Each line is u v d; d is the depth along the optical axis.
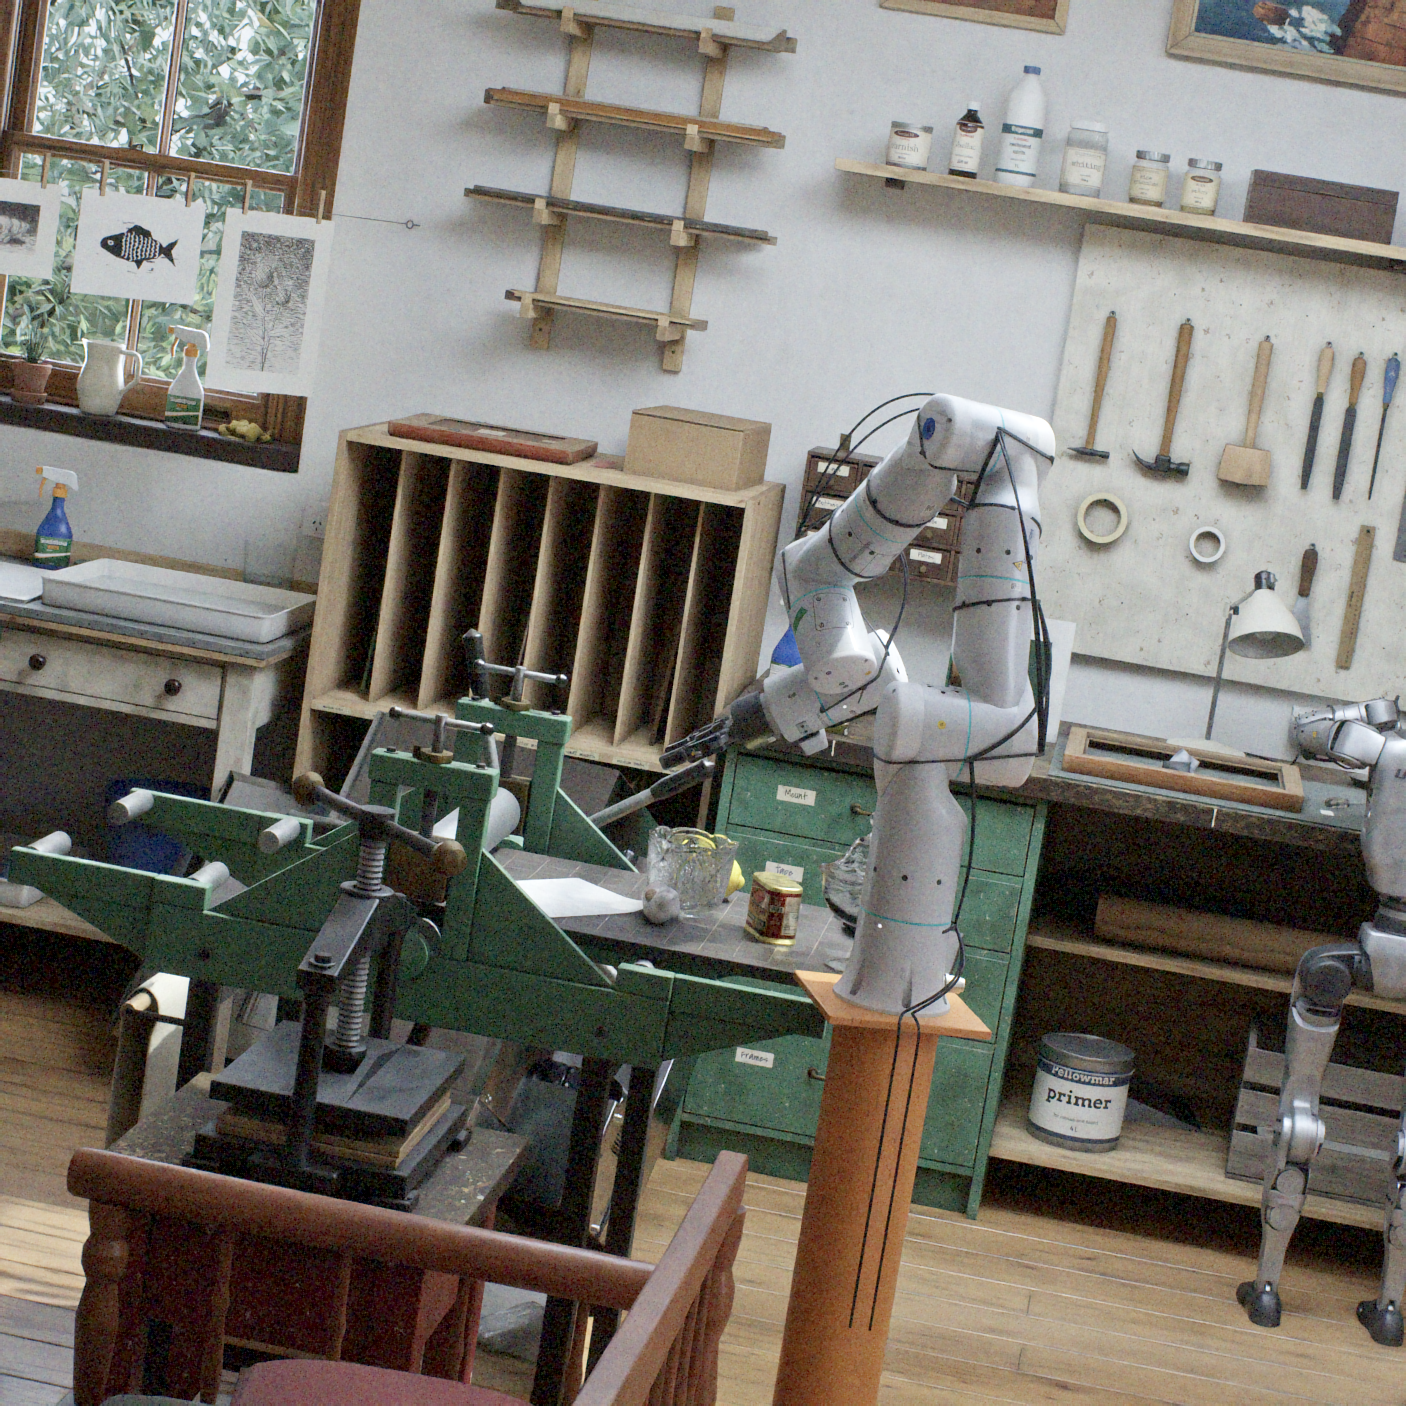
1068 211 6.804
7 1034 6.546
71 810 7.322
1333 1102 6.919
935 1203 6.369
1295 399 6.747
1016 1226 6.333
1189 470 6.800
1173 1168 6.400
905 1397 5.320
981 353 6.871
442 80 6.973
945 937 4.241
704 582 6.778
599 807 5.663
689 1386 3.624
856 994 4.228
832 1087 4.267
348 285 7.063
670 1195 6.190
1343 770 6.838
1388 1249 5.976
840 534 4.425
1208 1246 6.397
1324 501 6.765
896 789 4.191
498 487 6.640
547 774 4.969
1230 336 6.751
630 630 6.636
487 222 6.997
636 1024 4.449
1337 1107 6.335
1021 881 6.229
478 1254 3.735
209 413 7.324
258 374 6.829
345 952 3.976
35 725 7.309
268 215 6.759
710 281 6.940
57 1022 6.691
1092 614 6.871
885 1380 5.384
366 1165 4.006
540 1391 4.540
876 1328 4.300
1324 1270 6.356
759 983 6.333
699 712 7.036
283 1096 4.007
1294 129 6.711
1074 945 6.432
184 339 7.182
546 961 4.465
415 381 7.069
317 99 7.149
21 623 6.577
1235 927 6.454
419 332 7.053
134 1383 4.048
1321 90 6.692
